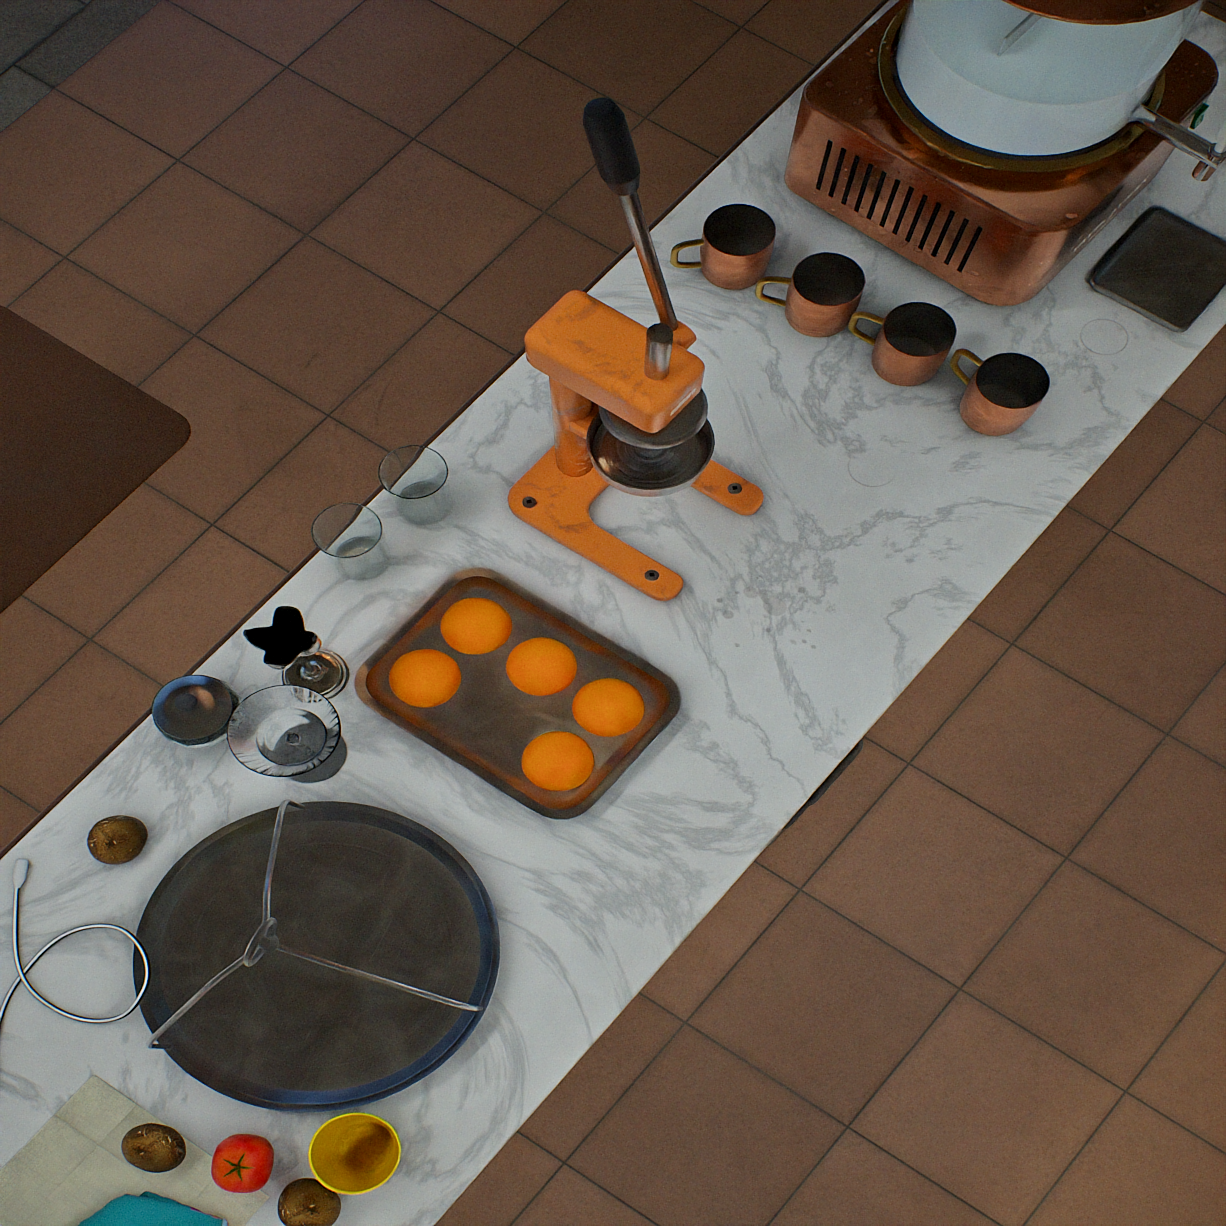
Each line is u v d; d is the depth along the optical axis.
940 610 1.794
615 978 1.661
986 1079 2.511
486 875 1.692
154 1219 1.559
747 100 3.073
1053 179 1.723
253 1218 1.581
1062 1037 2.534
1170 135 1.682
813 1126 2.484
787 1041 2.524
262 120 3.039
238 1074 1.620
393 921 1.671
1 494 2.783
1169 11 1.463
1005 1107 2.499
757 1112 2.489
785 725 1.749
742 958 2.563
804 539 1.818
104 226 2.960
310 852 1.692
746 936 2.574
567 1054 1.636
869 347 1.896
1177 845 2.634
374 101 3.057
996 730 2.689
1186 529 2.811
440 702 1.739
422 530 1.813
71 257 2.939
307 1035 1.633
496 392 1.869
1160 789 2.663
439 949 1.663
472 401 1.901
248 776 1.720
